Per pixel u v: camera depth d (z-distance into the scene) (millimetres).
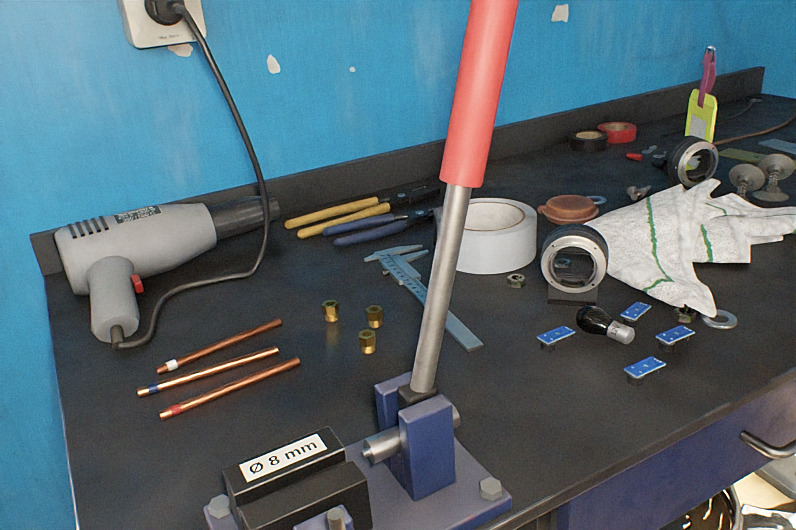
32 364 837
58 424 882
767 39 1293
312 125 903
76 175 783
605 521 539
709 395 499
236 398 540
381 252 762
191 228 745
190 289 723
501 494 409
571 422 484
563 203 813
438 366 559
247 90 844
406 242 791
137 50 766
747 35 1261
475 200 774
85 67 747
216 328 644
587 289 611
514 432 479
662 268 651
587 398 507
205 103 825
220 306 683
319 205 924
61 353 624
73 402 552
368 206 892
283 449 404
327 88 894
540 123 1062
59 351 627
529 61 1039
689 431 476
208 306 685
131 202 824
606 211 830
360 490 378
